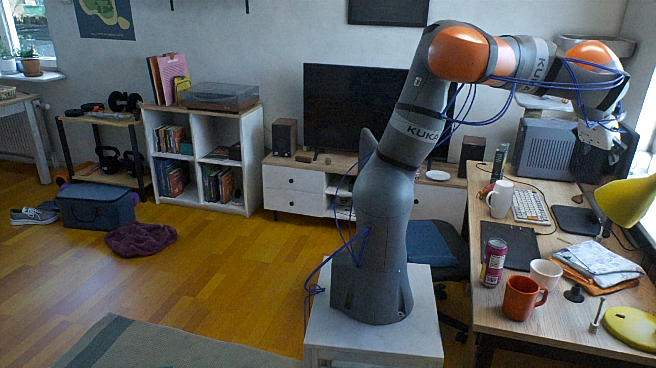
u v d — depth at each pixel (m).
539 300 1.245
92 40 3.358
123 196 2.933
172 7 3.076
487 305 1.221
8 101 3.158
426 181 2.643
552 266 1.294
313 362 1.215
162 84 2.913
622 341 1.099
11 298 2.305
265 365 1.922
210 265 2.616
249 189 3.121
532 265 1.294
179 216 3.165
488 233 1.568
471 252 1.468
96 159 3.817
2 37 3.655
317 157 2.976
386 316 1.256
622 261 1.346
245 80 3.151
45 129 3.739
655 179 1.004
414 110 1.061
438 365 1.166
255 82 3.137
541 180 2.050
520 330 1.133
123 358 1.945
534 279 1.269
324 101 2.828
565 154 1.980
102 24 3.280
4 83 3.756
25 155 4.025
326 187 2.920
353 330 1.239
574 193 1.923
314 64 2.750
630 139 1.293
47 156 3.824
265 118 3.228
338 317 1.287
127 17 3.203
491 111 2.786
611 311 1.180
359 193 1.158
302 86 3.055
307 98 2.851
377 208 1.119
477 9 2.581
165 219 3.120
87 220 2.924
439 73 1.004
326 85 2.783
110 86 3.480
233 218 3.155
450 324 2.080
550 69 1.034
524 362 1.979
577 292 1.241
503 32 2.592
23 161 4.045
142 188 3.302
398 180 1.147
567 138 1.951
